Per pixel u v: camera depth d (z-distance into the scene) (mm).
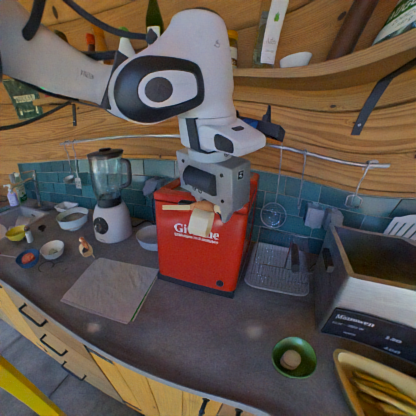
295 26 521
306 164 691
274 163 745
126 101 204
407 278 470
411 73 495
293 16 516
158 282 695
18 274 674
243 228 508
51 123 1060
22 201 1358
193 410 538
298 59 464
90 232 977
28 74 214
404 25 396
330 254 515
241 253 547
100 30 625
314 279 639
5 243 868
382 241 528
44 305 560
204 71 217
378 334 382
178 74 196
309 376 342
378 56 397
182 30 191
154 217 966
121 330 520
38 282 649
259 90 631
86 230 994
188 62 199
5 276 656
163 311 588
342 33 458
